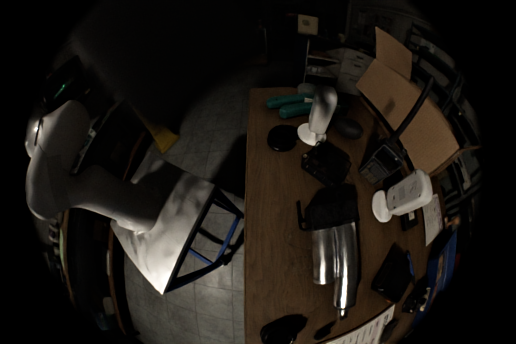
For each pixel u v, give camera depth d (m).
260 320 0.111
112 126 0.750
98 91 0.652
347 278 0.108
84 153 0.451
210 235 0.851
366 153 0.254
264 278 0.157
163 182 0.365
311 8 1.243
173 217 0.304
